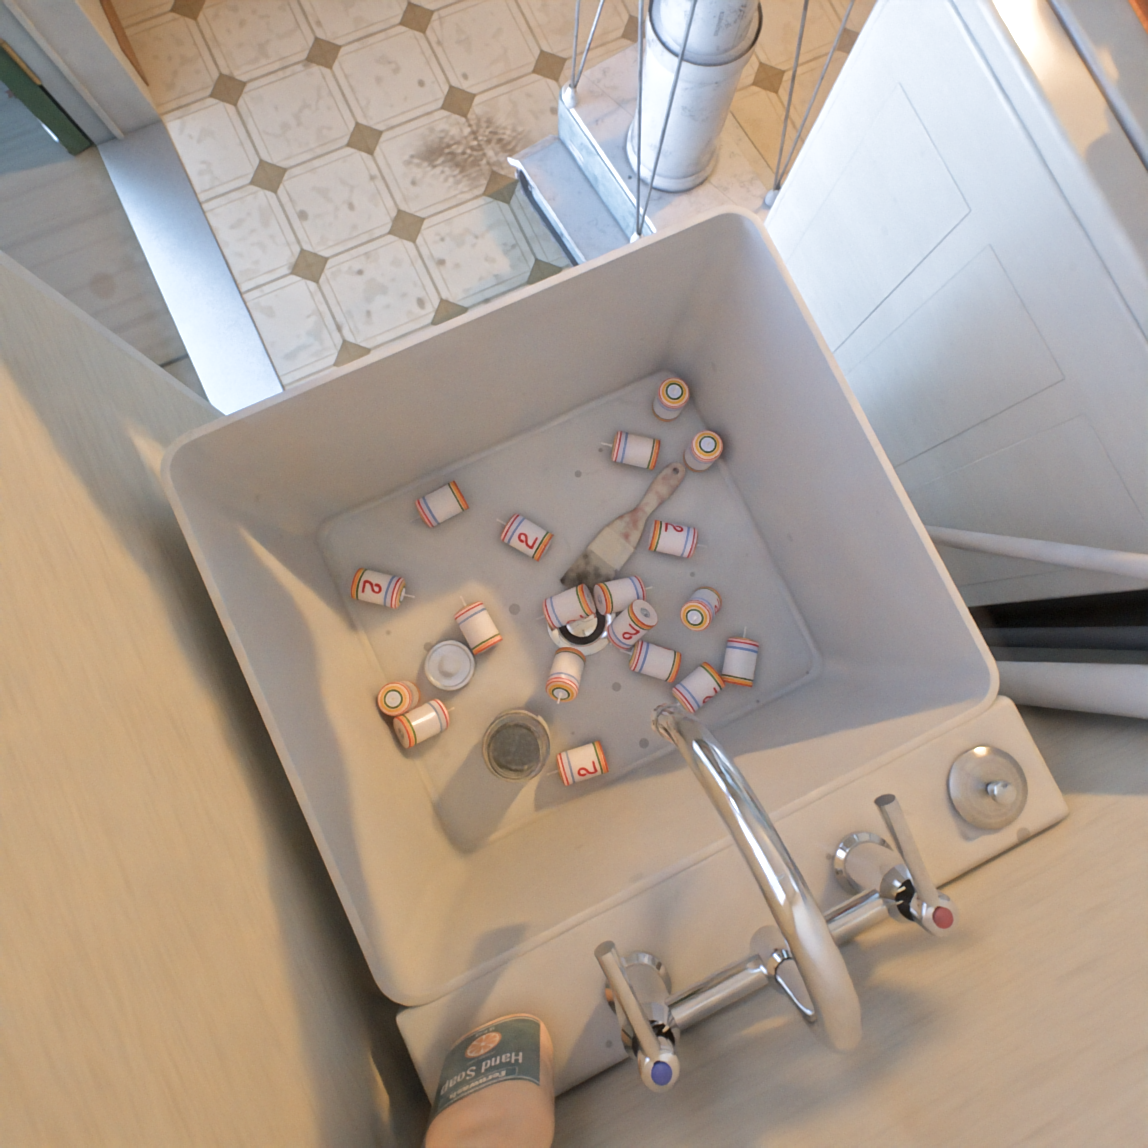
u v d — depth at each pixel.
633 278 0.673
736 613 0.906
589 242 1.400
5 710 0.361
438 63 1.574
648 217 1.296
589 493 0.915
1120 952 0.433
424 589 0.891
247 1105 0.401
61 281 1.475
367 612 0.884
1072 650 0.986
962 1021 0.438
